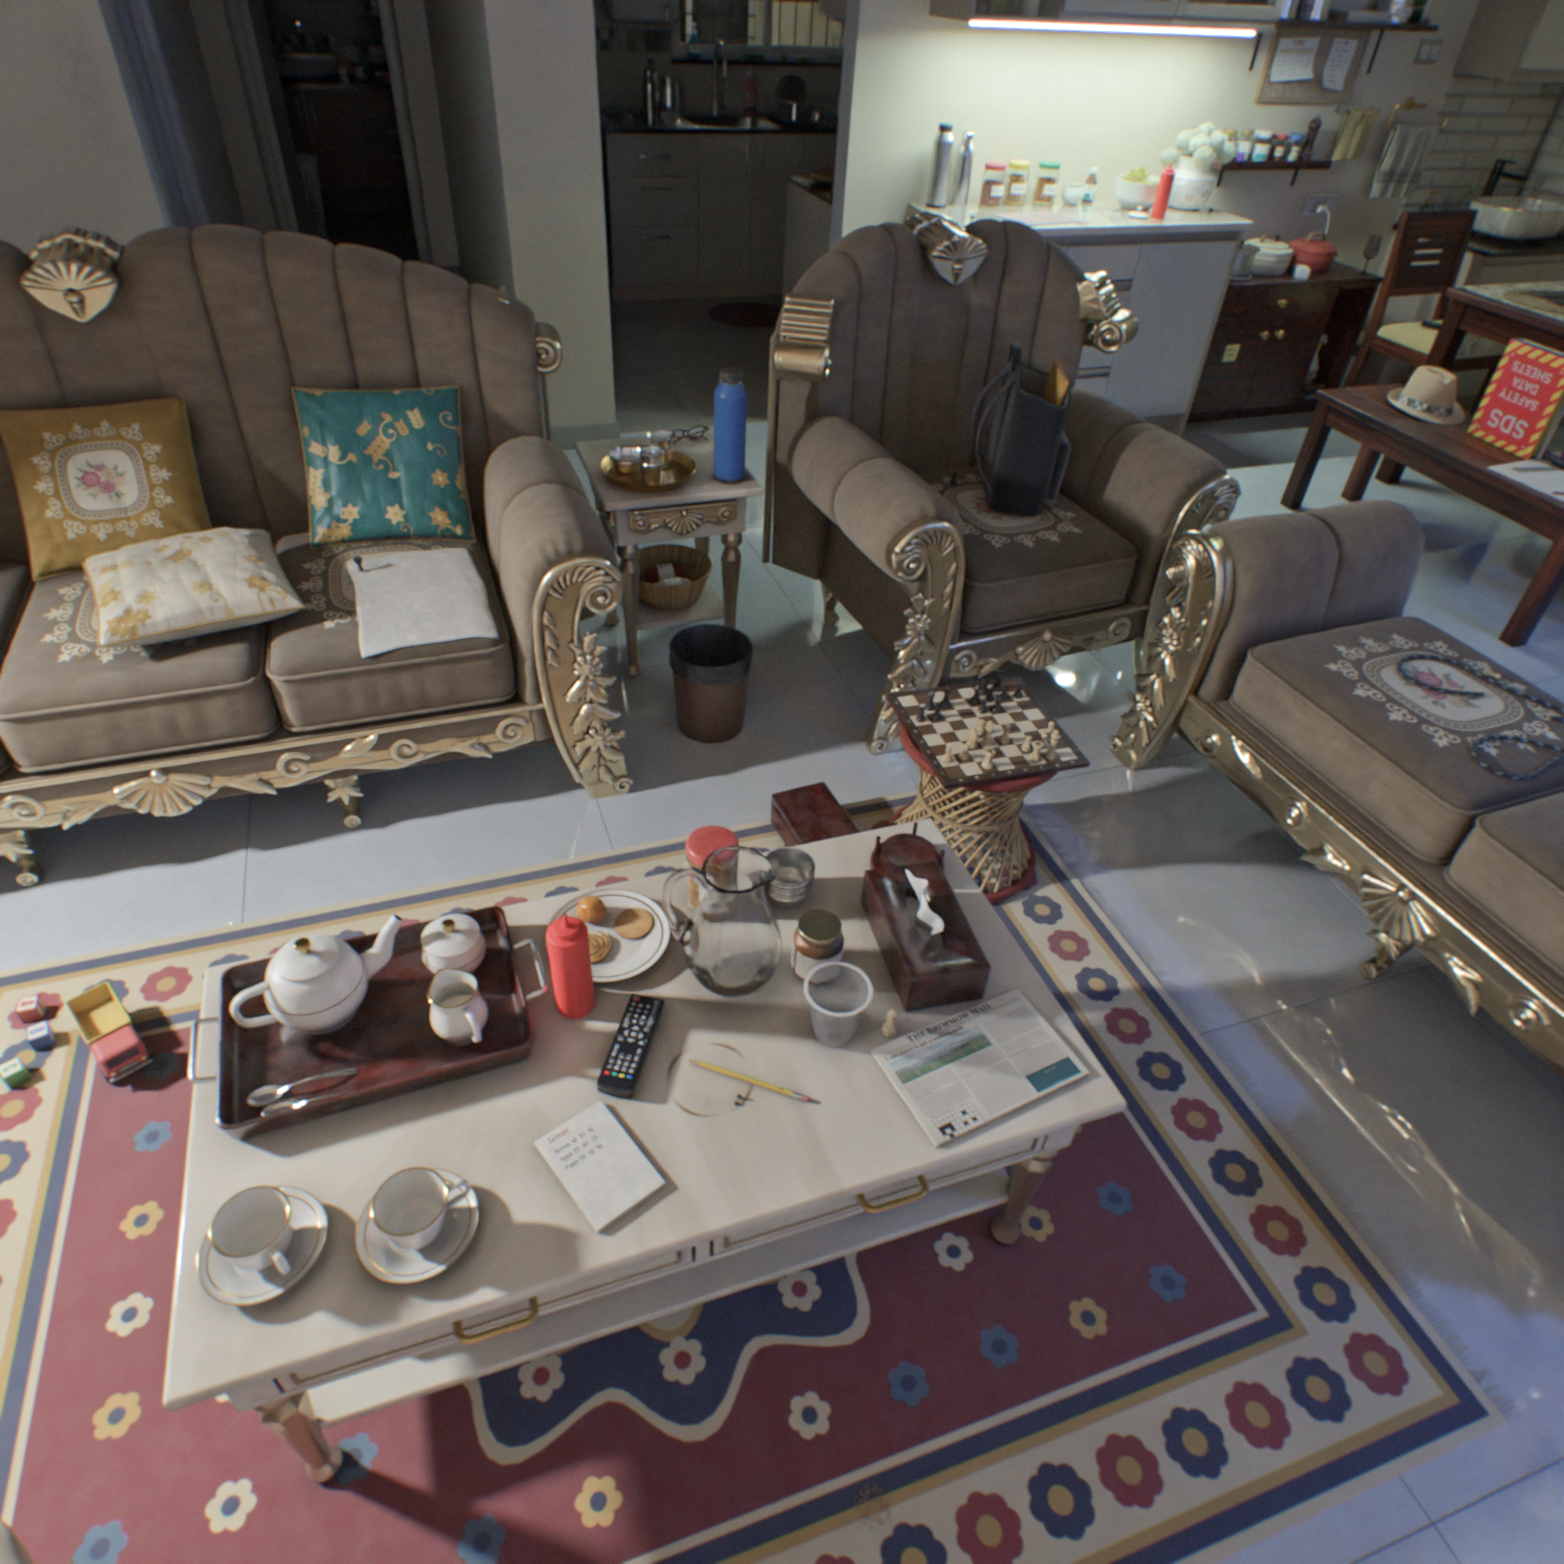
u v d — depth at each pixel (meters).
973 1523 1.403
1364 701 2.153
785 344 2.576
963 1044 1.463
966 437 3.104
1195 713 2.482
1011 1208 1.643
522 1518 1.384
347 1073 1.374
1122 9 3.610
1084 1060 1.460
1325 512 2.413
